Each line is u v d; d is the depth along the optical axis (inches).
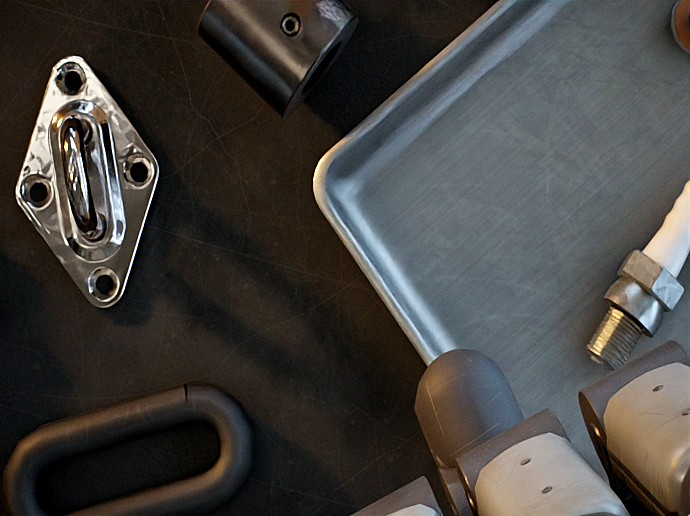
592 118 21.54
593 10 21.65
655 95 21.64
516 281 21.30
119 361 21.01
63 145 19.99
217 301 21.16
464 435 15.44
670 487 11.23
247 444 20.61
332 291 21.30
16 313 20.95
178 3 21.41
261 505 21.02
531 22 21.51
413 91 20.49
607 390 13.08
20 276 20.98
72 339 20.98
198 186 21.25
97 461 20.89
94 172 20.93
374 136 20.76
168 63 21.34
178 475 20.96
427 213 21.27
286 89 20.08
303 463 21.10
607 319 20.83
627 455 12.26
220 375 21.10
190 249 21.19
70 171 19.88
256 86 20.39
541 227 21.38
